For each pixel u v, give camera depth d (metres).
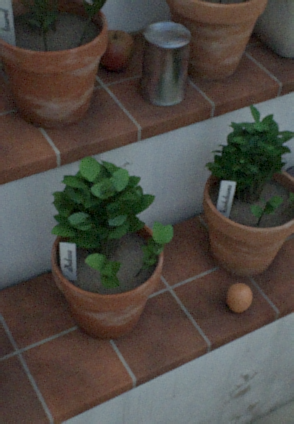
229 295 1.092
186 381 1.150
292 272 1.190
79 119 1.032
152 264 1.019
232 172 1.063
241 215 1.101
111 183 0.912
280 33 1.171
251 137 1.050
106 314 0.990
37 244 1.115
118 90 1.103
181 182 1.202
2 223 1.040
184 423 1.278
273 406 1.484
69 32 0.978
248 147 1.041
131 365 1.039
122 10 1.185
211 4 1.013
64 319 1.093
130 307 0.992
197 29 1.059
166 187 1.190
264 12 1.190
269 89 1.137
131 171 1.113
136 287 0.957
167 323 1.098
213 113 1.104
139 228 0.990
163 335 1.082
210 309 1.123
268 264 1.175
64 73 0.931
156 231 0.906
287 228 1.065
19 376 1.015
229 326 1.101
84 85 0.977
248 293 1.086
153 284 0.980
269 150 1.053
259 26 1.219
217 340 1.082
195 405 1.245
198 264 1.191
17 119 1.035
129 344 1.066
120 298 0.947
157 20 1.239
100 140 1.014
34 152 0.983
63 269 0.971
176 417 1.237
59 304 1.113
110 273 0.858
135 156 1.093
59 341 1.063
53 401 0.989
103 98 1.086
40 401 0.988
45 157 0.980
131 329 1.078
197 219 1.269
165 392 1.136
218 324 1.103
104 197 0.913
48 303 1.113
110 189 0.926
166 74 1.037
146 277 1.000
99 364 1.037
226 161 1.051
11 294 1.122
